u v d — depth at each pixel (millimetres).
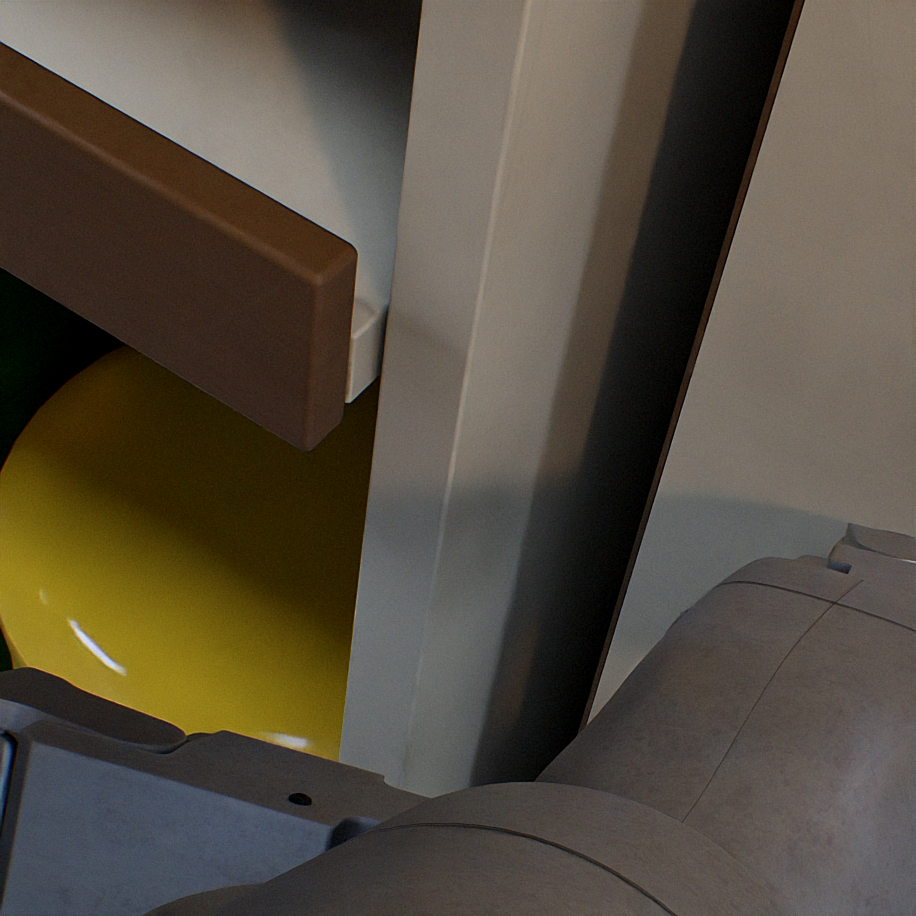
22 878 200
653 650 208
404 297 326
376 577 389
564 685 545
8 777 207
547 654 504
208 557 698
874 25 281
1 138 329
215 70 367
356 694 425
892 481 340
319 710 676
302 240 312
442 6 278
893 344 319
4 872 201
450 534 371
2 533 713
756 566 233
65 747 198
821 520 357
